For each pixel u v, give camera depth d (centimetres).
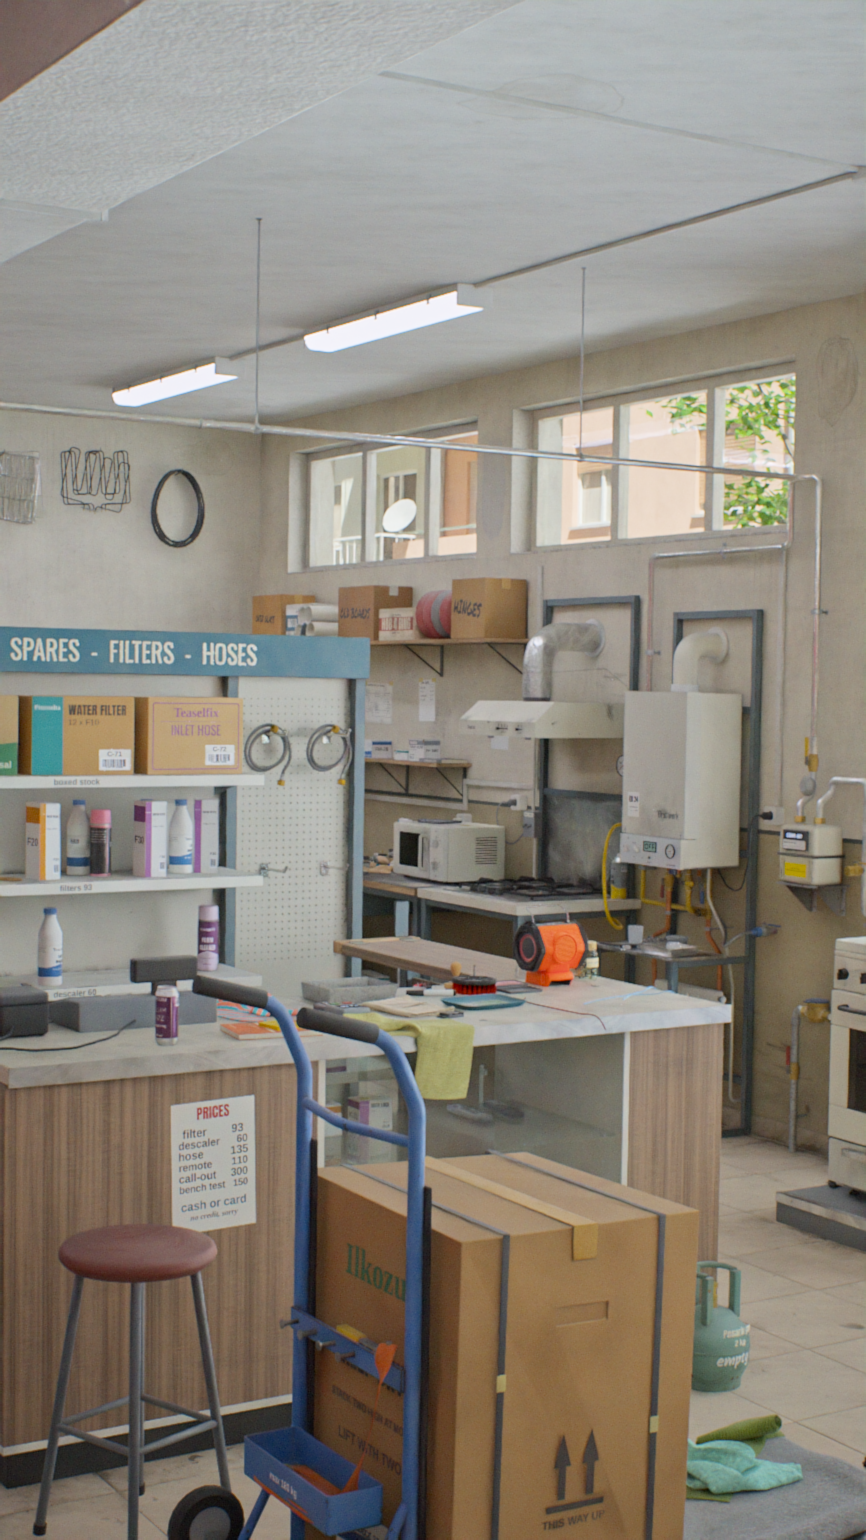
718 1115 541.7
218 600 1177.5
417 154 574.5
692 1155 537.6
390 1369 340.8
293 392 1045.7
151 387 997.0
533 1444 343.6
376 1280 357.7
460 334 866.3
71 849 628.4
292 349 912.0
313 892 687.6
